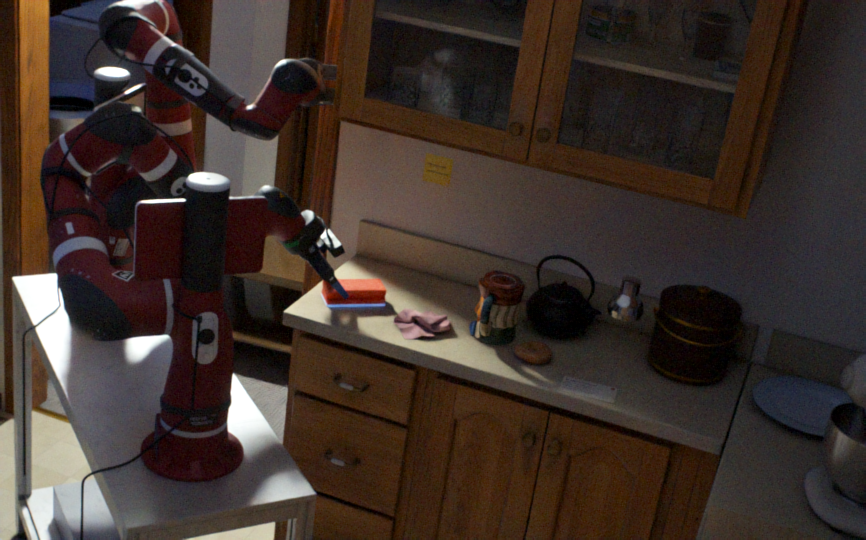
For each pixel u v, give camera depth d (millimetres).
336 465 3058
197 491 2384
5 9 3460
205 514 2322
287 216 2813
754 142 2522
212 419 2409
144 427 2569
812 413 2778
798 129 2780
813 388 2876
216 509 2339
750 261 2928
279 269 4269
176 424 2382
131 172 2898
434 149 3134
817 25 2688
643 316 3058
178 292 2364
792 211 2849
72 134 2537
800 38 2710
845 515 2358
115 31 2746
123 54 2778
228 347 2418
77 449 3880
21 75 3543
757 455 2593
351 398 2969
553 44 2586
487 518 2946
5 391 3986
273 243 4472
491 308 2876
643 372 2879
